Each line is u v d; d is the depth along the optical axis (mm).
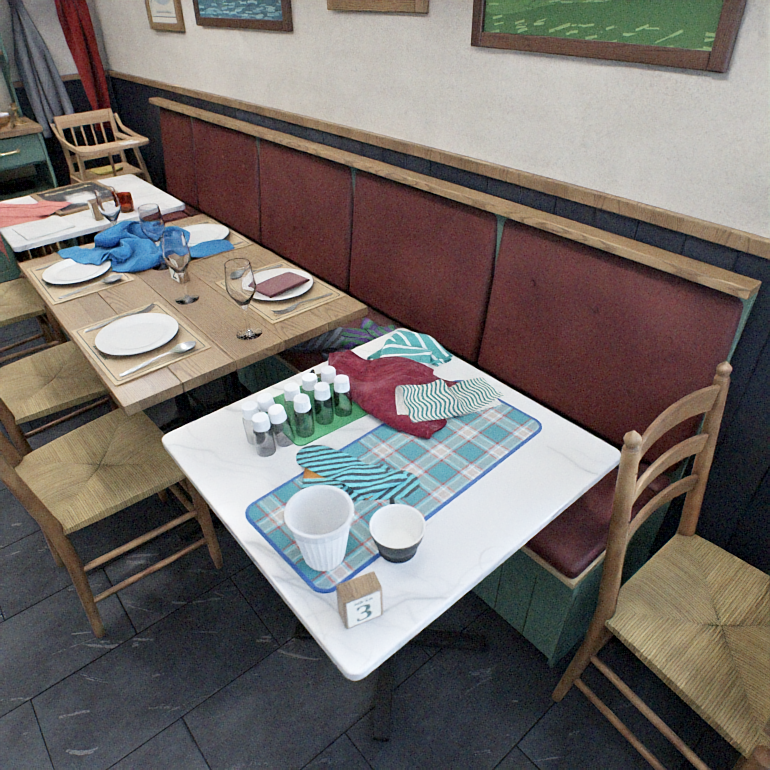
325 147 2065
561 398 1598
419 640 1521
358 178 1986
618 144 1284
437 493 1019
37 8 3221
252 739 1371
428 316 1921
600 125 1298
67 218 2249
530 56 1361
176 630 1610
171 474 1503
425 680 1487
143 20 2933
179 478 1512
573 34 1245
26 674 1501
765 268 1138
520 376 1690
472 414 1199
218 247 1926
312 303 1610
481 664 1520
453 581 874
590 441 1130
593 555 1255
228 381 1676
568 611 1319
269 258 1882
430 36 1566
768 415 1251
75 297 1668
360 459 1093
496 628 1605
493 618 1631
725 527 1450
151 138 3472
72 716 1413
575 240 1376
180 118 2930
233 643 1577
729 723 973
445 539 940
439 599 849
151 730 1388
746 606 1159
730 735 963
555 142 1405
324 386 1136
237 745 1360
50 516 1318
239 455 1111
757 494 1345
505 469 1070
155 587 1726
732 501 1405
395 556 878
